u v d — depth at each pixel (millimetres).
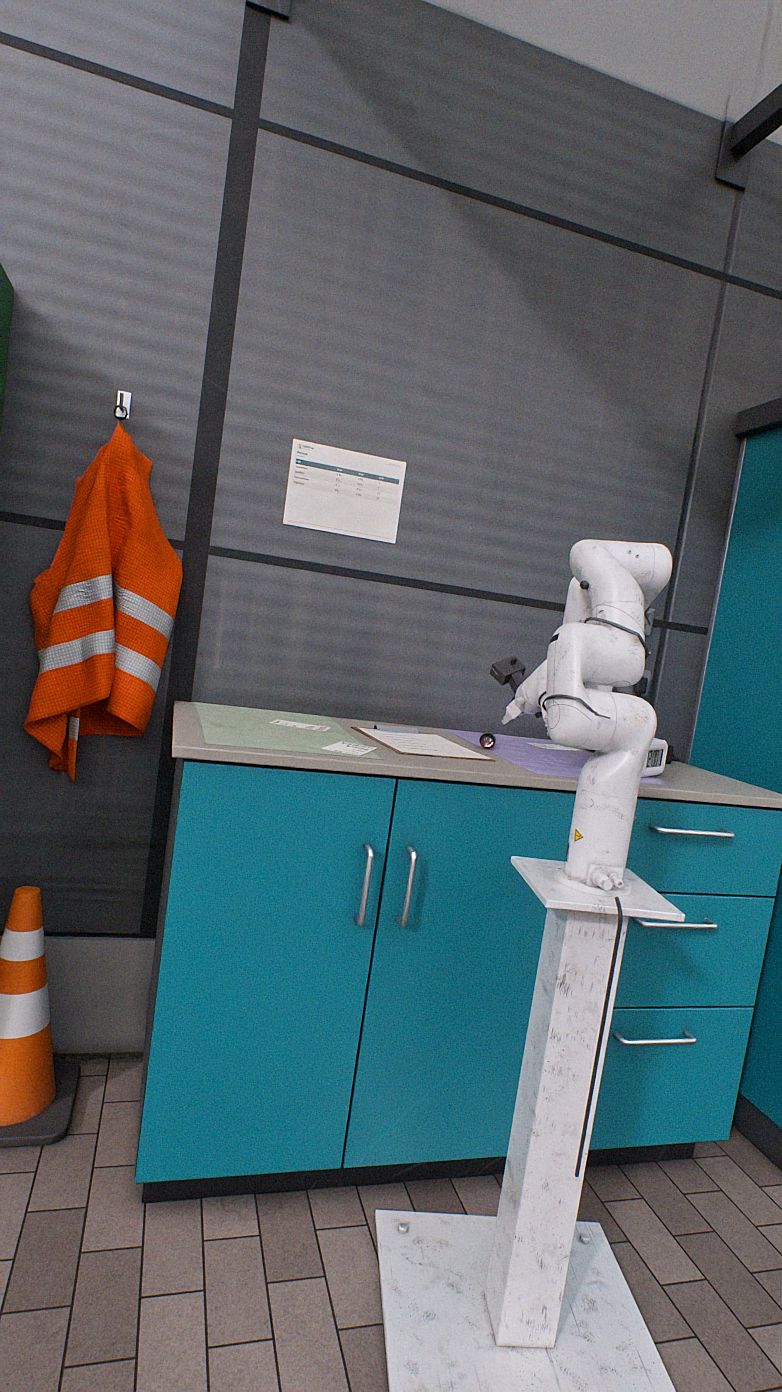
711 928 1621
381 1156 1513
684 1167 1807
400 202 1892
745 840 1667
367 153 1856
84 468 1769
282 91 1785
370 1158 1507
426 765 1448
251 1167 1438
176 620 1868
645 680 2182
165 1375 1150
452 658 2083
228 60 1745
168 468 1820
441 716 2096
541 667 1576
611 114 2015
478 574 2074
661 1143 1708
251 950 1384
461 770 1448
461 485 2028
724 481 2253
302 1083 1445
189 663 1890
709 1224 1630
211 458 1843
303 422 1894
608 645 1187
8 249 1671
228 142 1767
